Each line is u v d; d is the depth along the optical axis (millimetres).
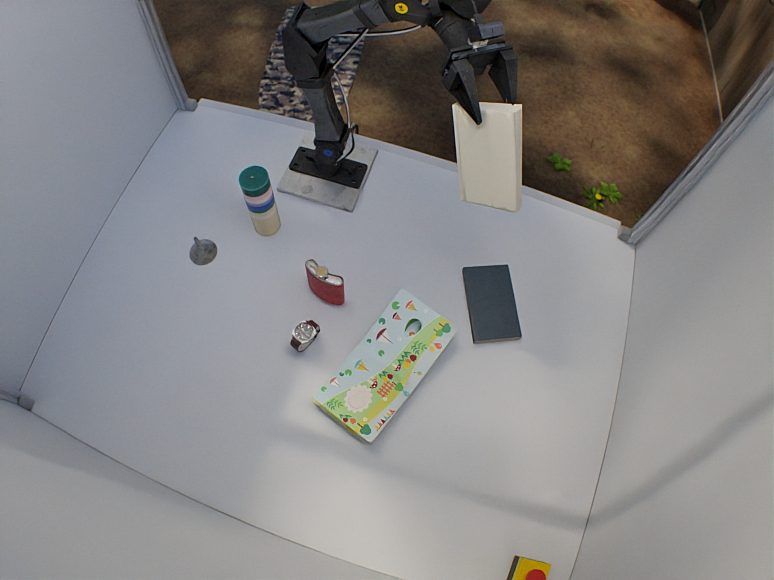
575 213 1209
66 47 857
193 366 1074
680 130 2445
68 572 299
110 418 1028
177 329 1108
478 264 1156
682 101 2543
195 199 1240
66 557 325
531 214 1207
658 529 652
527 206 1216
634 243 1164
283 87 2538
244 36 2732
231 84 2568
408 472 981
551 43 2700
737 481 508
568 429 1001
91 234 1183
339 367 1030
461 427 1013
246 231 1200
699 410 670
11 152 826
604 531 829
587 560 840
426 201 1223
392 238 1185
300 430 1019
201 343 1094
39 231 987
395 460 991
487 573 892
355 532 935
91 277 1163
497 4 2848
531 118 2446
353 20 767
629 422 914
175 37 2764
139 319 1118
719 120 2495
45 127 895
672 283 908
